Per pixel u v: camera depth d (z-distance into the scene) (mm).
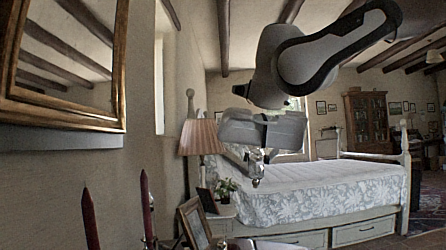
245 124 587
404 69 5852
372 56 4961
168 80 2150
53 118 444
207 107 5923
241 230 2181
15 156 369
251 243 941
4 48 285
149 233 639
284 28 502
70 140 535
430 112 5725
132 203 971
